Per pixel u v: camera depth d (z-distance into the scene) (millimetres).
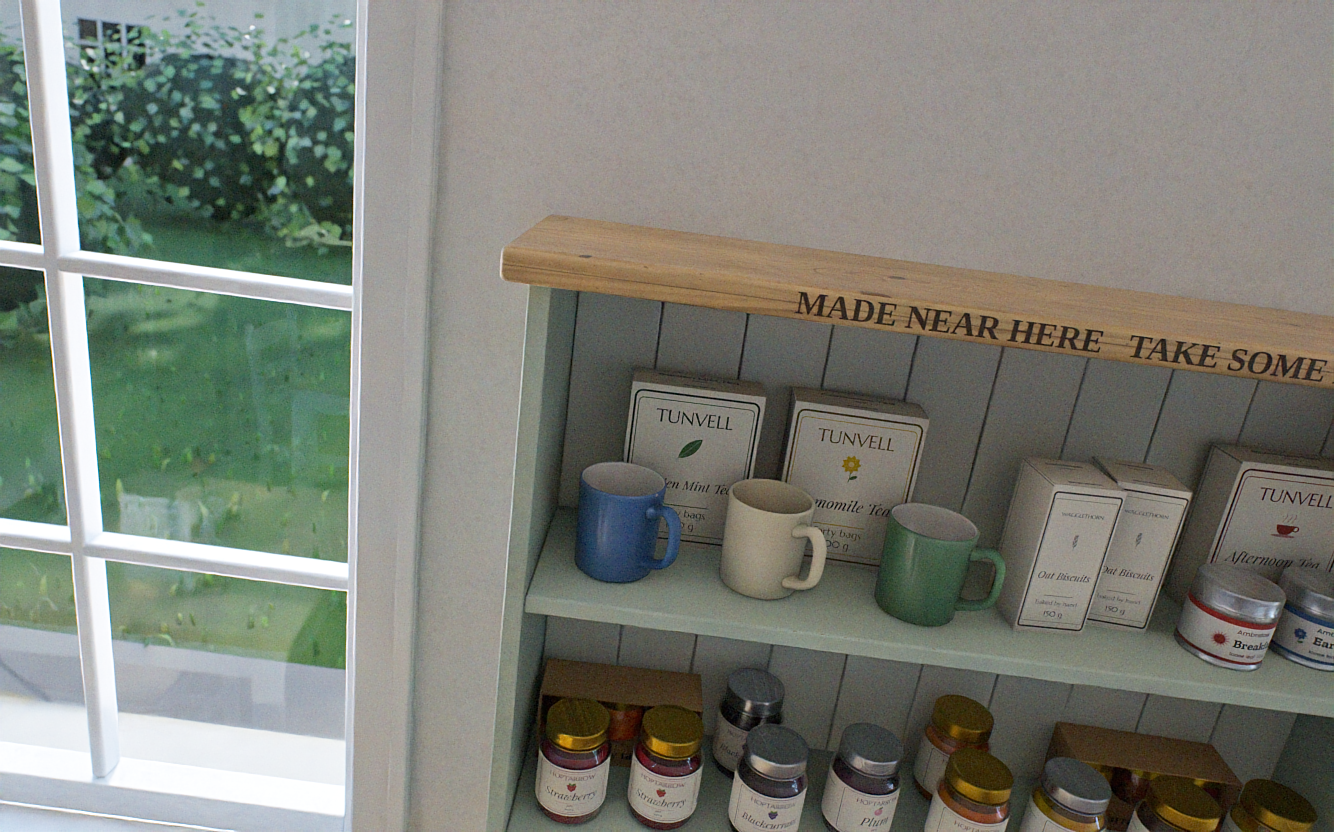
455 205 888
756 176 868
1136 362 679
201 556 1170
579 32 833
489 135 865
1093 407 915
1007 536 866
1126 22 813
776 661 1023
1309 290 881
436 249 902
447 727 1084
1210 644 822
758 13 822
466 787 1111
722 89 844
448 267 907
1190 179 853
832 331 903
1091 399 912
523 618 801
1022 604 827
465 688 1065
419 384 919
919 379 912
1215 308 829
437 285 914
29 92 988
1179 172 851
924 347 902
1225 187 854
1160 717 1026
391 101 840
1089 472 831
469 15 832
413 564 985
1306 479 864
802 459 882
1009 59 826
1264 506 873
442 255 904
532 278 675
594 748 875
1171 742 1013
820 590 864
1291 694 792
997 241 878
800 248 867
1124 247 875
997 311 671
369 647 1029
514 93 852
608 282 674
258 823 1282
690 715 917
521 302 916
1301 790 1000
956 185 863
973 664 792
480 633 1041
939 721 972
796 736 906
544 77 847
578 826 898
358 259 1020
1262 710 1018
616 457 952
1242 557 891
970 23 818
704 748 1032
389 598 1008
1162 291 887
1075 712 1029
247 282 1047
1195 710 1022
